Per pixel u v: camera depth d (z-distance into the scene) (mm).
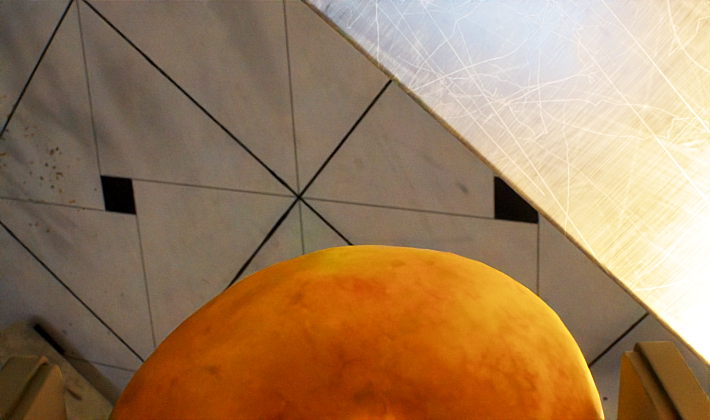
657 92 431
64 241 1813
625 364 160
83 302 1845
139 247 1748
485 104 464
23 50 1707
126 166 1701
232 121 1589
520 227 1458
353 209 1556
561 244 1441
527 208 1444
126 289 1792
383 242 1555
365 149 1514
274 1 1491
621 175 449
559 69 444
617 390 1482
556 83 447
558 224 469
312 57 1498
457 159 1461
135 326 1813
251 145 1590
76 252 1811
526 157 464
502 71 455
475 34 454
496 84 458
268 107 1555
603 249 464
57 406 162
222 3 1526
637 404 152
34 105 1737
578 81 443
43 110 1732
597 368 1483
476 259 1502
